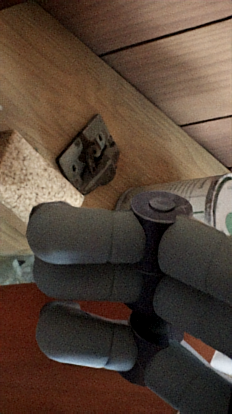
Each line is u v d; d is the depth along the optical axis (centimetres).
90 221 14.4
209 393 15.6
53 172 63.2
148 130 83.0
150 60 76.1
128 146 79.0
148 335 16.3
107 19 70.0
